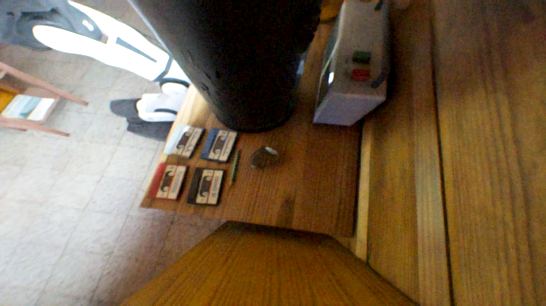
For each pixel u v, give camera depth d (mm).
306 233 454
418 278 203
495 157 157
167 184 382
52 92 1217
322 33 526
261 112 319
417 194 229
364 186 370
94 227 1135
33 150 1307
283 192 383
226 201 379
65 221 1148
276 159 382
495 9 183
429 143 234
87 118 1384
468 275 158
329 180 390
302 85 469
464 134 188
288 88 277
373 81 302
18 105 1231
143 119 1133
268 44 171
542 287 117
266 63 196
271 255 280
